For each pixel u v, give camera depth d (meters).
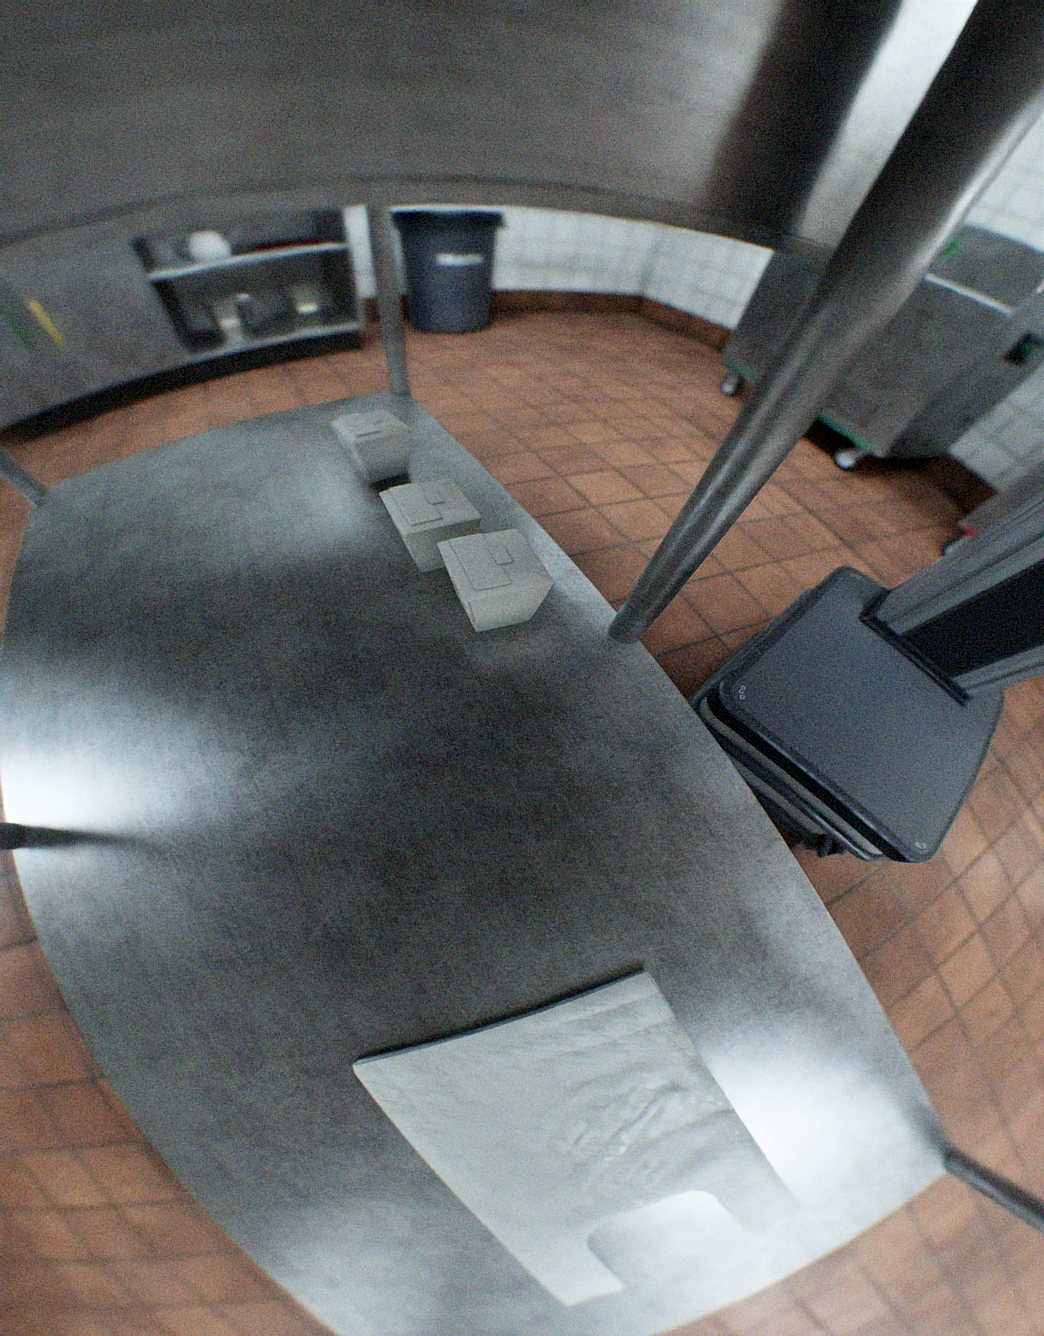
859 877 0.617
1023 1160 0.324
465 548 0.395
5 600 0.694
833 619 0.528
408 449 0.536
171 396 1.095
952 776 0.446
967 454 1.066
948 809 0.426
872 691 0.485
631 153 0.059
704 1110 0.269
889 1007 0.514
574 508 0.904
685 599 0.820
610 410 1.140
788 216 0.086
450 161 0.055
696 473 1.020
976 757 0.461
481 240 0.969
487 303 1.314
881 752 0.450
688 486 0.987
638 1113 0.266
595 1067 0.289
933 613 0.445
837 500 1.059
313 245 0.795
